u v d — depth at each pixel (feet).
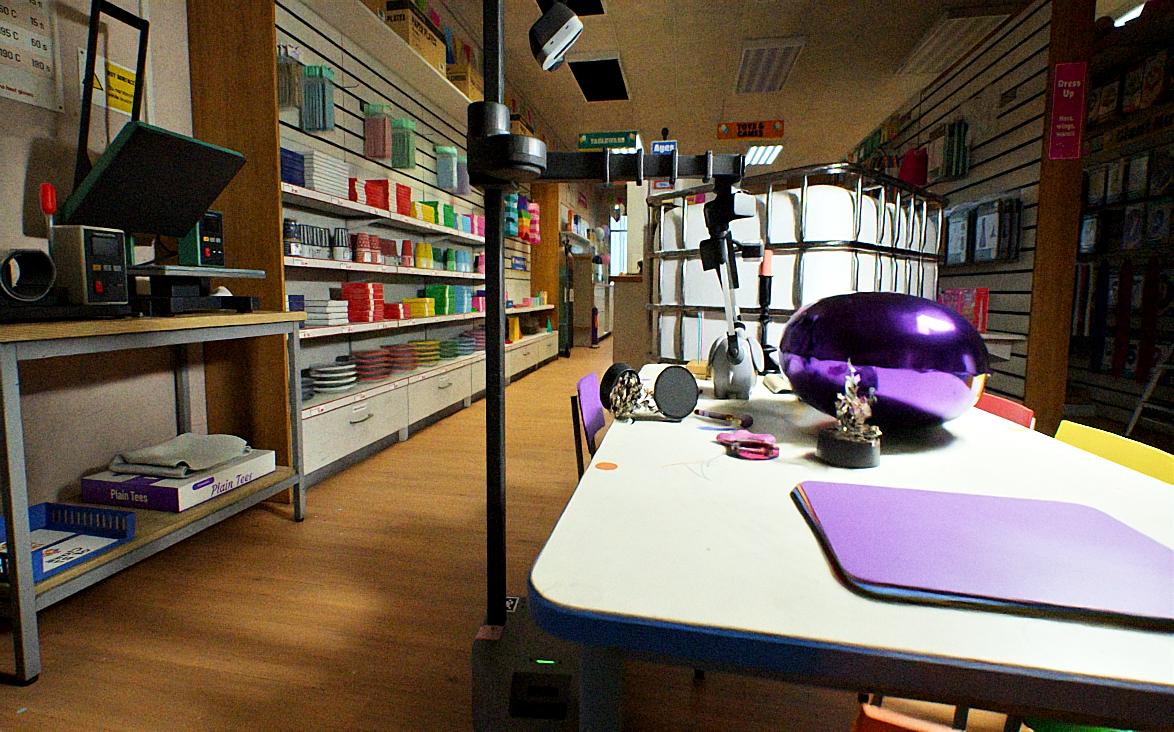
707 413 3.190
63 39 5.813
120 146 5.095
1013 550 1.535
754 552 1.573
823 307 2.964
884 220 6.649
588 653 1.444
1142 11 11.397
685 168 3.412
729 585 1.394
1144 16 10.946
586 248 36.793
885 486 2.035
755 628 1.216
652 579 1.418
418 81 12.731
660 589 1.371
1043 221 9.148
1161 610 1.249
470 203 16.724
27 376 5.560
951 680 1.128
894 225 7.005
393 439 10.490
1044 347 9.289
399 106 12.559
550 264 23.194
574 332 29.397
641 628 1.251
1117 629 1.229
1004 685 1.109
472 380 13.928
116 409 6.443
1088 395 13.675
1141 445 2.868
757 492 2.047
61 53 5.797
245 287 7.370
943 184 12.616
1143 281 12.145
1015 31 9.960
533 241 21.872
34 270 4.430
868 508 1.823
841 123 25.577
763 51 17.442
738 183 3.546
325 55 9.904
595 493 2.017
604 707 1.444
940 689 1.134
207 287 6.829
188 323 5.224
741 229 7.010
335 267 8.646
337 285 10.394
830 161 32.928
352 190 9.488
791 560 1.528
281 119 8.866
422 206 11.913
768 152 29.927
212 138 7.292
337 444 8.504
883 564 1.446
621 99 21.952
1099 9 15.170
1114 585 1.355
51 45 5.695
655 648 1.248
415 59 11.513
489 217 3.647
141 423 6.746
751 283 6.922
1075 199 9.033
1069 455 2.575
